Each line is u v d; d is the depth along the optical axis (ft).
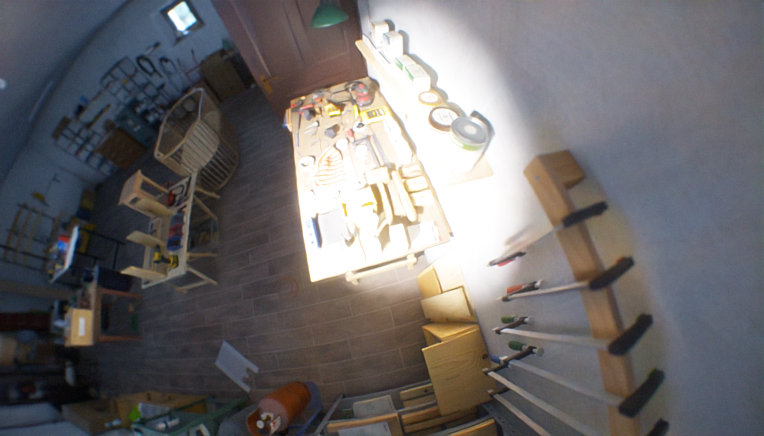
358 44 2.846
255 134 8.582
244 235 6.774
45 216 6.954
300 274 6.016
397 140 3.537
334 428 3.060
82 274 8.513
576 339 0.746
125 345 6.073
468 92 1.590
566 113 0.773
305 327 5.490
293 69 4.469
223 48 8.094
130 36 5.310
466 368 2.662
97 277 5.317
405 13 1.856
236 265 6.442
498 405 2.473
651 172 0.429
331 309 5.564
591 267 0.660
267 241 6.545
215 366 5.379
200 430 3.242
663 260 0.430
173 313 6.225
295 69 4.495
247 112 9.472
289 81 4.720
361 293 5.597
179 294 6.452
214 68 8.728
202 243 6.852
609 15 0.302
